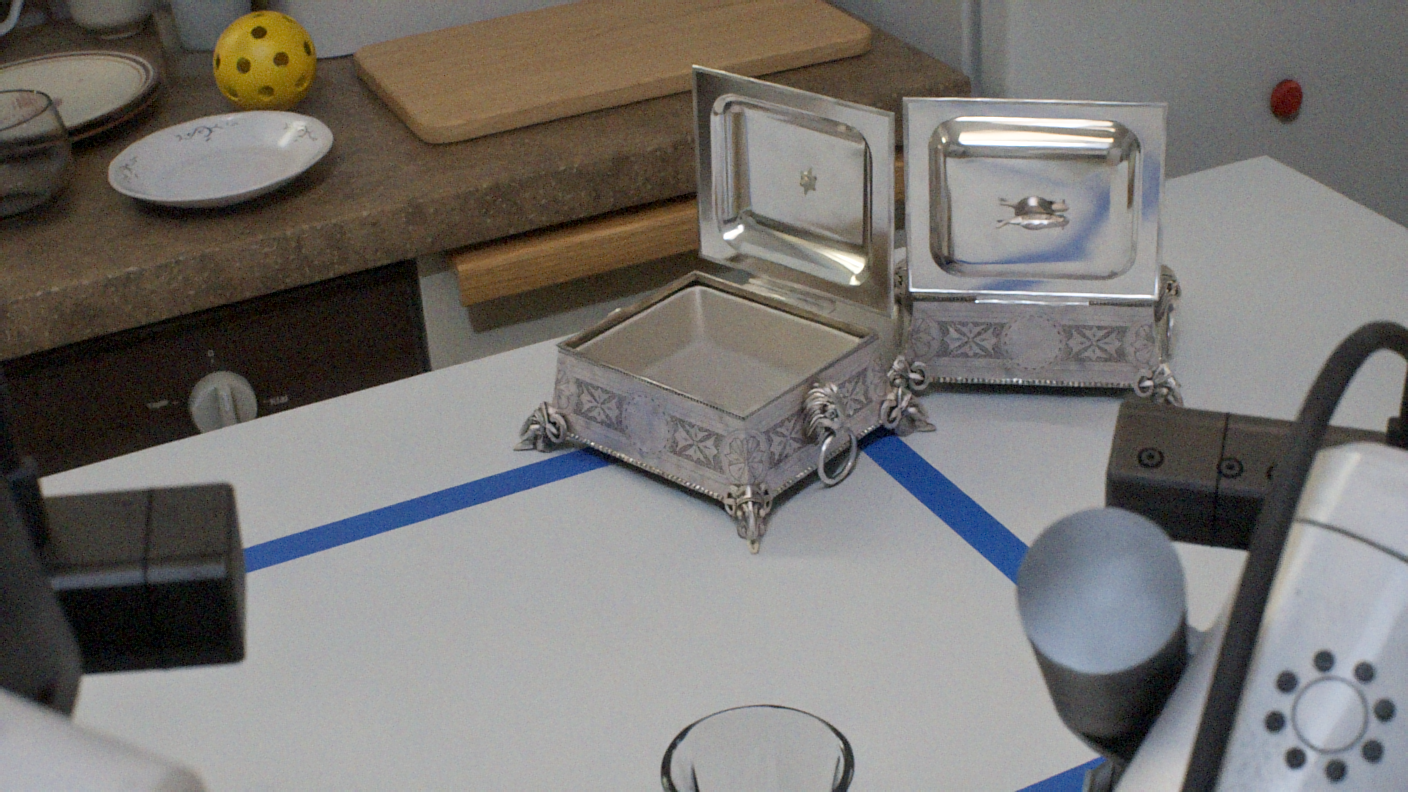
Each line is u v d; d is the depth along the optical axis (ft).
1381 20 4.781
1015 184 3.261
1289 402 3.480
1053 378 3.502
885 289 3.360
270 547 3.265
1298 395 3.500
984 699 2.799
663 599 3.070
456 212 4.038
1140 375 3.458
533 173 4.076
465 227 4.061
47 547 1.236
